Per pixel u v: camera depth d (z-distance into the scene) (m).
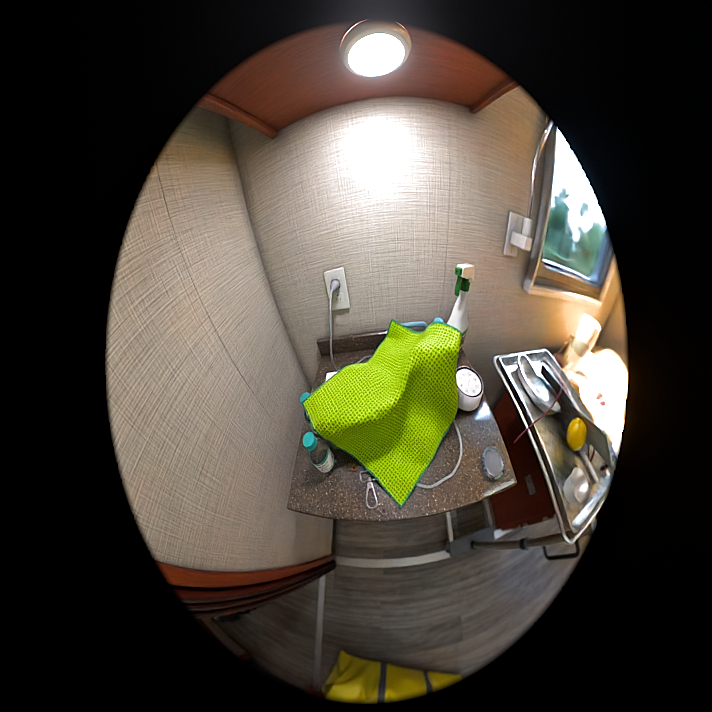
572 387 0.235
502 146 0.182
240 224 0.297
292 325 0.557
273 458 0.425
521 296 0.433
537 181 0.192
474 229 0.343
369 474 0.324
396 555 0.712
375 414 0.287
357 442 0.332
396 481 0.300
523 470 0.511
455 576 0.541
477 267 0.408
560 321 0.453
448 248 0.389
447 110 0.172
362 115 0.205
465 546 0.577
